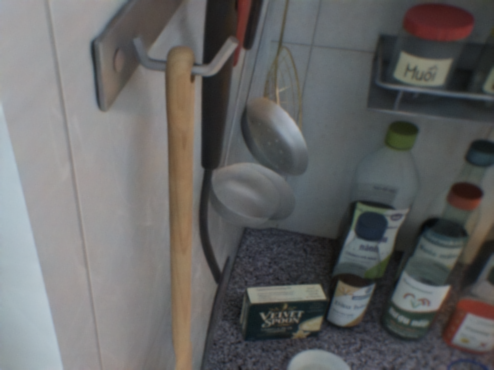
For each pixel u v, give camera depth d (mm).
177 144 275
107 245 289
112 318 326
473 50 763
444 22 673
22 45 171
